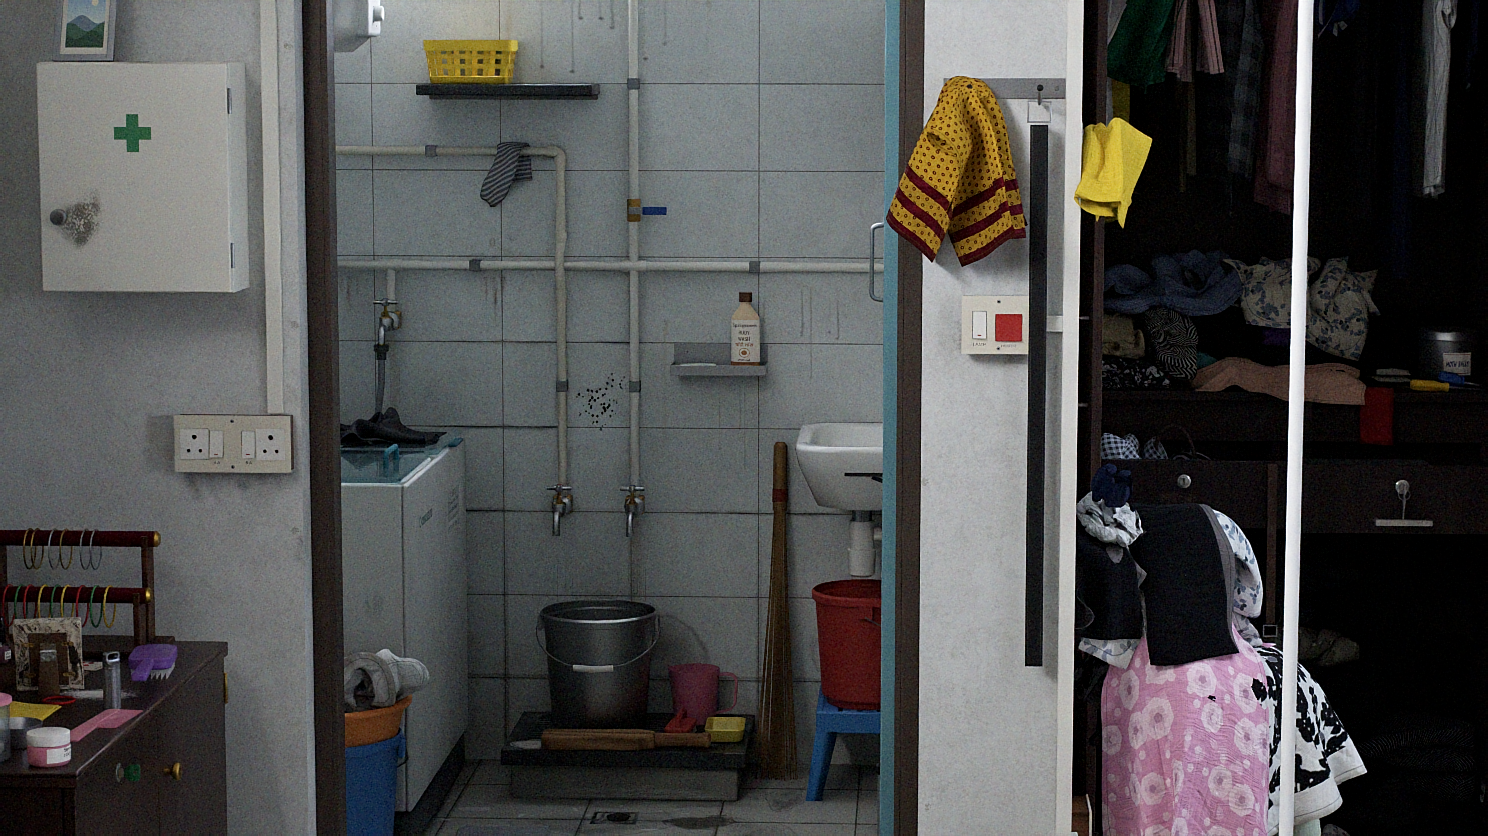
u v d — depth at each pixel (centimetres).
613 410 690.4
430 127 684.6
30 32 471.5
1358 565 612.9
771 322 685.7
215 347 476.1
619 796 664.0
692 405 689.2
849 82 677.9
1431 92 585.0
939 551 473.5
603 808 656.9
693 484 691.5
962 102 457.4
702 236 684.2
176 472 479.0
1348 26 615.0
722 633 695.5
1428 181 587.5
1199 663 488.3
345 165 686.8
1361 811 584.9
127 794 414.1
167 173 459.9
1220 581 491.2
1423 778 592.6
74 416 478.8
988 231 460.1
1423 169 589.0
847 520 690.5
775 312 685.4
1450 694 600.9
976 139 459.7
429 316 690.1
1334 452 595.8
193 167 459.5
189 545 480.4
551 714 696.8
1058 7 461.8
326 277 479.7
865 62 677.1
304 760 483.7
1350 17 592.8
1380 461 594.7
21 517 481.4
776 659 684.9
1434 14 580.2
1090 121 538.2
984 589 473.9
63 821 389.2
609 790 664.0
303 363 478.1
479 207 686.3
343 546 600.7
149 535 463.9
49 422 479.2
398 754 584.6
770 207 682.5
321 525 484.8
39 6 470.9
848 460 641.6
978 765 477.5
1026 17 462.3
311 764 487.1
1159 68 580.0
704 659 696.5
